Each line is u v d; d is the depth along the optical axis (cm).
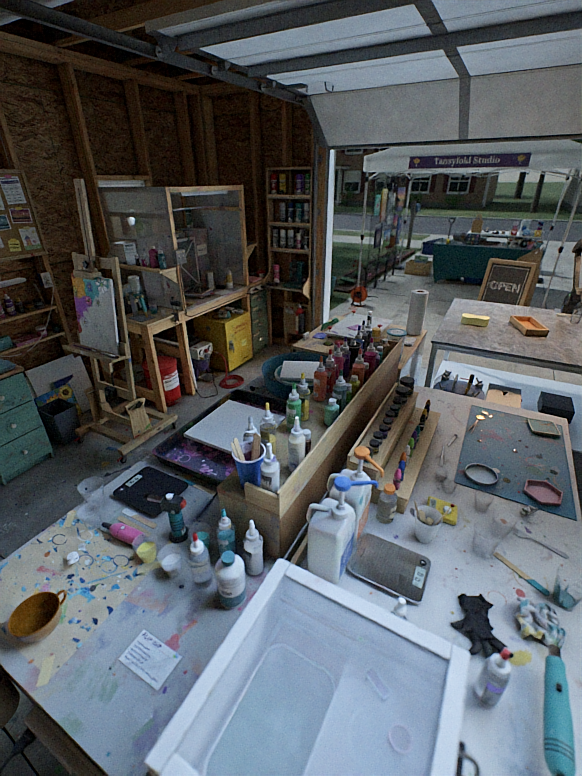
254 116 377.5
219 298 364.0
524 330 270.2
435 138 303.9
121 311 252.7
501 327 284.9
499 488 133.0
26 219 279.4
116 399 361.6
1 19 209.1
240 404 172.7
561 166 460.0
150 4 226.2
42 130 288.6
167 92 374.7
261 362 432.4
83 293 258.6
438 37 183.0
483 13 159.4
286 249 406.5
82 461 282.1
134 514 126.3
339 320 277.3
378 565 105.1
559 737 67.7
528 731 74.8
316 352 228.8
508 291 478.2
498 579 103.1
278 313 477.1
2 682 88.4
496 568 106.0
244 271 394.1
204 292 361.1
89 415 337.3
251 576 106.5
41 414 292.4
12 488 257.8
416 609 96.0
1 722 89.0
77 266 259.9
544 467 142.5
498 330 279.4
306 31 177.9
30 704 151.3
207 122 404.9
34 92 278.6
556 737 67.8
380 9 143.8
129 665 86.9
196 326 402.1
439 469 142.1
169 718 78.5
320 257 403.2
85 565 109.9
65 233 320.8
